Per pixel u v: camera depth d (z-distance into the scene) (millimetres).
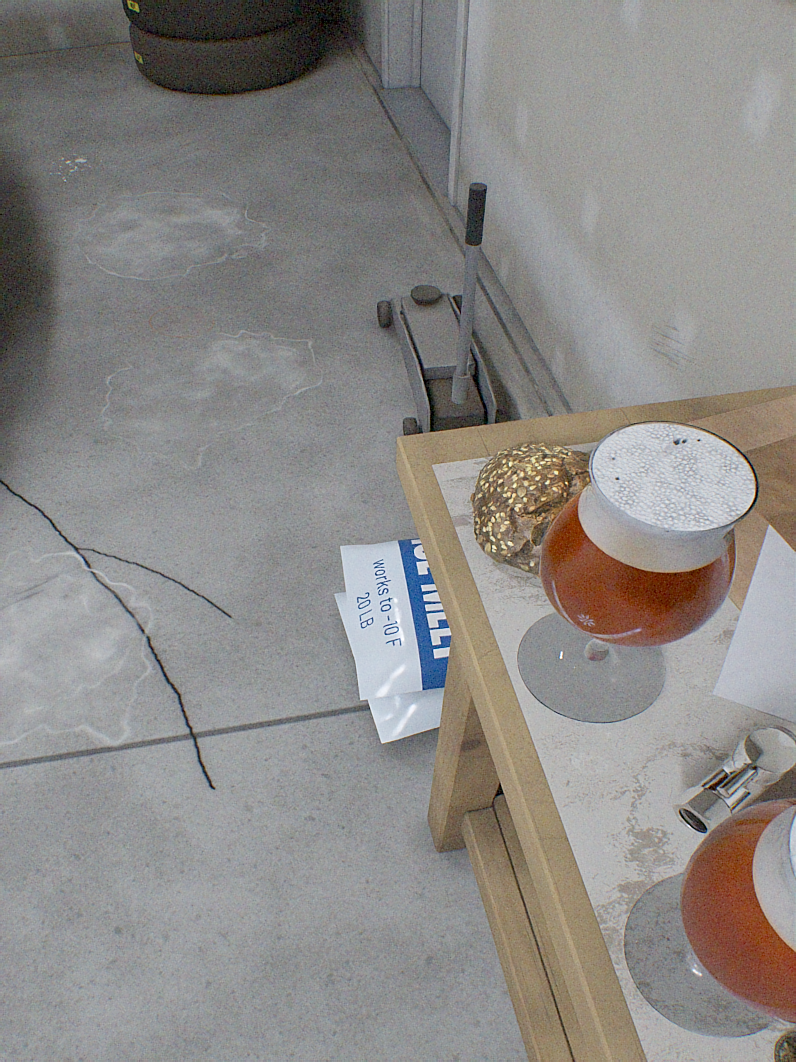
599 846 440
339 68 3078
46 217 2446
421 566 1389
